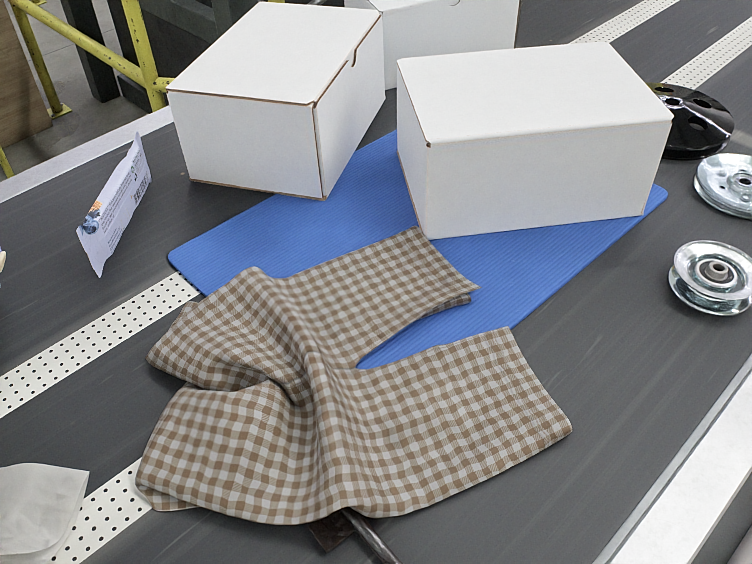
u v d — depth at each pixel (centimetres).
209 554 42.7
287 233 64.8
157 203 69.5
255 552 42.8
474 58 66.1
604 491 45.1
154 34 233.1
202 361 50.4
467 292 56.5
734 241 62.9
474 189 59.8
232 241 64.2
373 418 48.8
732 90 83.3
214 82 64.4
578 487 45.4
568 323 56.1
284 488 45.0
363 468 44.5
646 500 44.9
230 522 44.3
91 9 252.0
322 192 67.6
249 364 49.3
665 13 100.4
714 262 57.3
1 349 55.7
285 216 66.7
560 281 59.1
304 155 64.7
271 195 69.9
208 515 44.7
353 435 45.9
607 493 45.0
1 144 251.7
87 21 253.2
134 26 172.2
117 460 47.8
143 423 50.1
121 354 55.0
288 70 65.5
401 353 53.8
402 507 43.9
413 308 56.0
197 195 70.3
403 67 65.1
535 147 57.6
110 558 42.6
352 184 70.2
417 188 63.6
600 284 59.3
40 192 71.6
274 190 69.1
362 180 70.6
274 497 44.4
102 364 54.2
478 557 42.2
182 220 67.3
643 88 61.1
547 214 63.2
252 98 61.9
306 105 60.7
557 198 62.0
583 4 103.3
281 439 46.7
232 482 44.4
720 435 48.2
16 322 57.9
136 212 68.5
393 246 62.0
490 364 52.4
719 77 85.8
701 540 42.7
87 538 43.6
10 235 66.5
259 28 73.3
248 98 62.0
